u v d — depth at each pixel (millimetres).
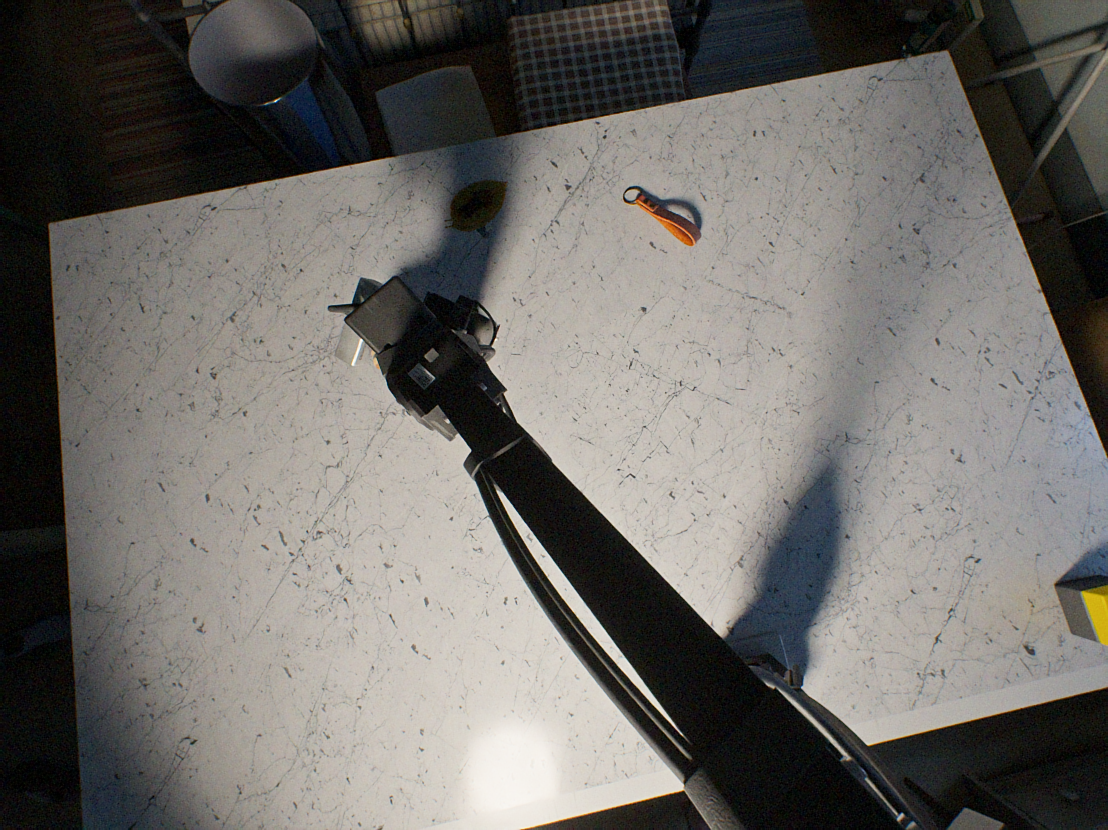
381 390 626
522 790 554
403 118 1034
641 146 681
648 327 640
